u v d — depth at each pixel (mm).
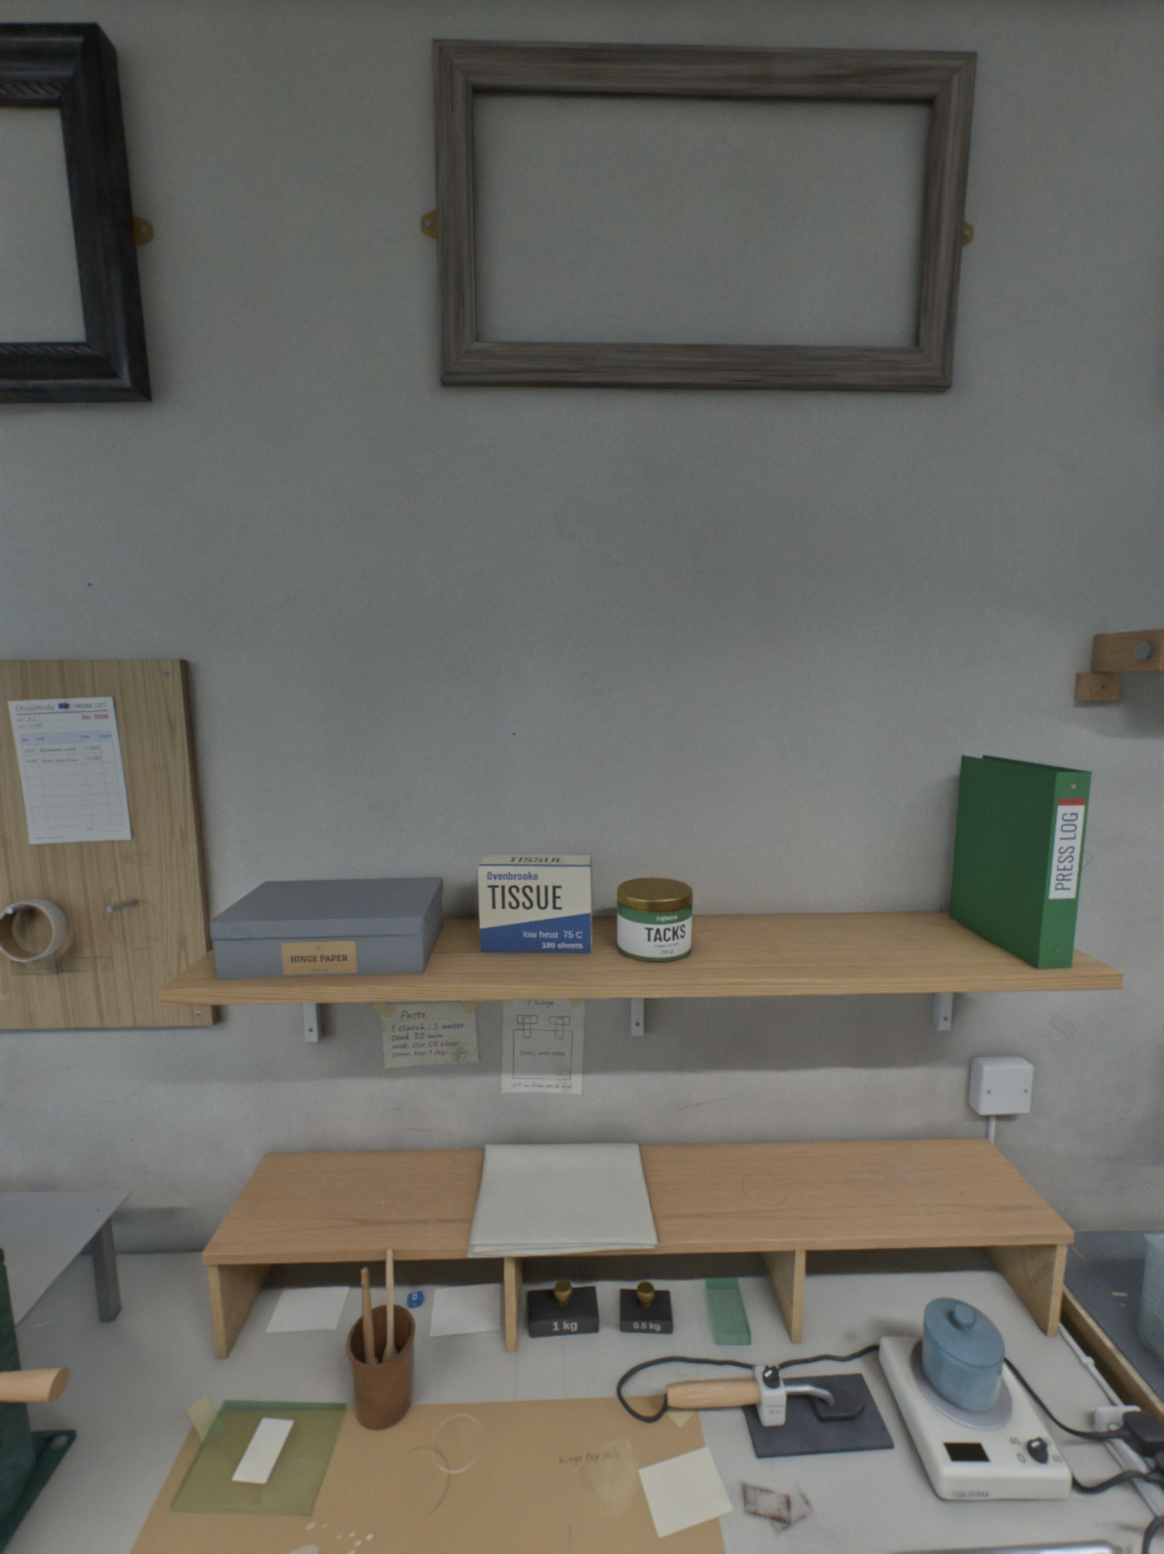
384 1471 782
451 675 975
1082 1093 1093
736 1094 1080
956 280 893
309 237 889
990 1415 793
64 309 895
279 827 1002
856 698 992
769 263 905
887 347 904
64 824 975
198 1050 1050
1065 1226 912
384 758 990
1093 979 818
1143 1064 1088
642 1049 1066
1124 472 954
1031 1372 889
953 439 943
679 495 946
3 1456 727
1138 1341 925
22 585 944
